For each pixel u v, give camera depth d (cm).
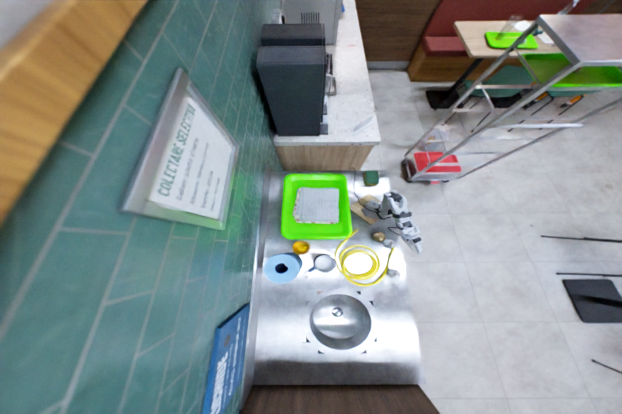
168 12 28.6
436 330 142.5
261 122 80.6
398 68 260.8
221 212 43.8
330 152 114.4
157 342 26.0
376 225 84.4
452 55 212.6
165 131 26.7
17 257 13.8
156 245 26.0
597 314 144.7
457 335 141.2
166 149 27.8
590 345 138.4
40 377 14.9
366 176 90.6
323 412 53.3
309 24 72.4
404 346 67.1
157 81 26.5
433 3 191.8
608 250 164.8
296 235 76.7
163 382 27.0
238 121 55.4
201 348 36.1
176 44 30.3
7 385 13.3
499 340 139.9
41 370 14.9
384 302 72.5
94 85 18.8
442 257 163.1
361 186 92.0
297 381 63.5
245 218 60.3
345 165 132.7
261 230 76.1
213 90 41.5
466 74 200.1
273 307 72.0
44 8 15.6
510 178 193.2
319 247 80.7
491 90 166.1
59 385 16.0
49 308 15.4
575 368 133.3
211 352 39.6
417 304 149.3
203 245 37.1
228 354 44.9
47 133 14.5
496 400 126.9
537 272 158.1
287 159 123.2
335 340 72.0
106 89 19.9
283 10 143.1
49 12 15.3
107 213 19.9
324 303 80.3
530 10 193.2
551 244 167.0
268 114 93.6
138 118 23.5
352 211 86.1
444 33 213.6
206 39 39.0
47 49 14.6
